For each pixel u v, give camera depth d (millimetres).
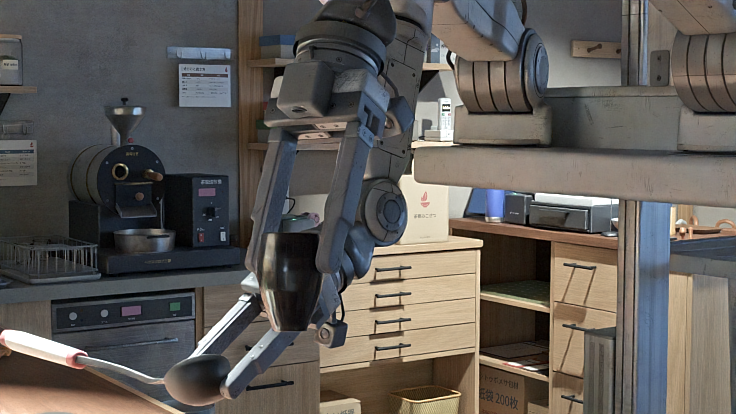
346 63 860
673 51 1266
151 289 3551
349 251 1121
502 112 1593
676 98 1456
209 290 3682
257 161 4404
